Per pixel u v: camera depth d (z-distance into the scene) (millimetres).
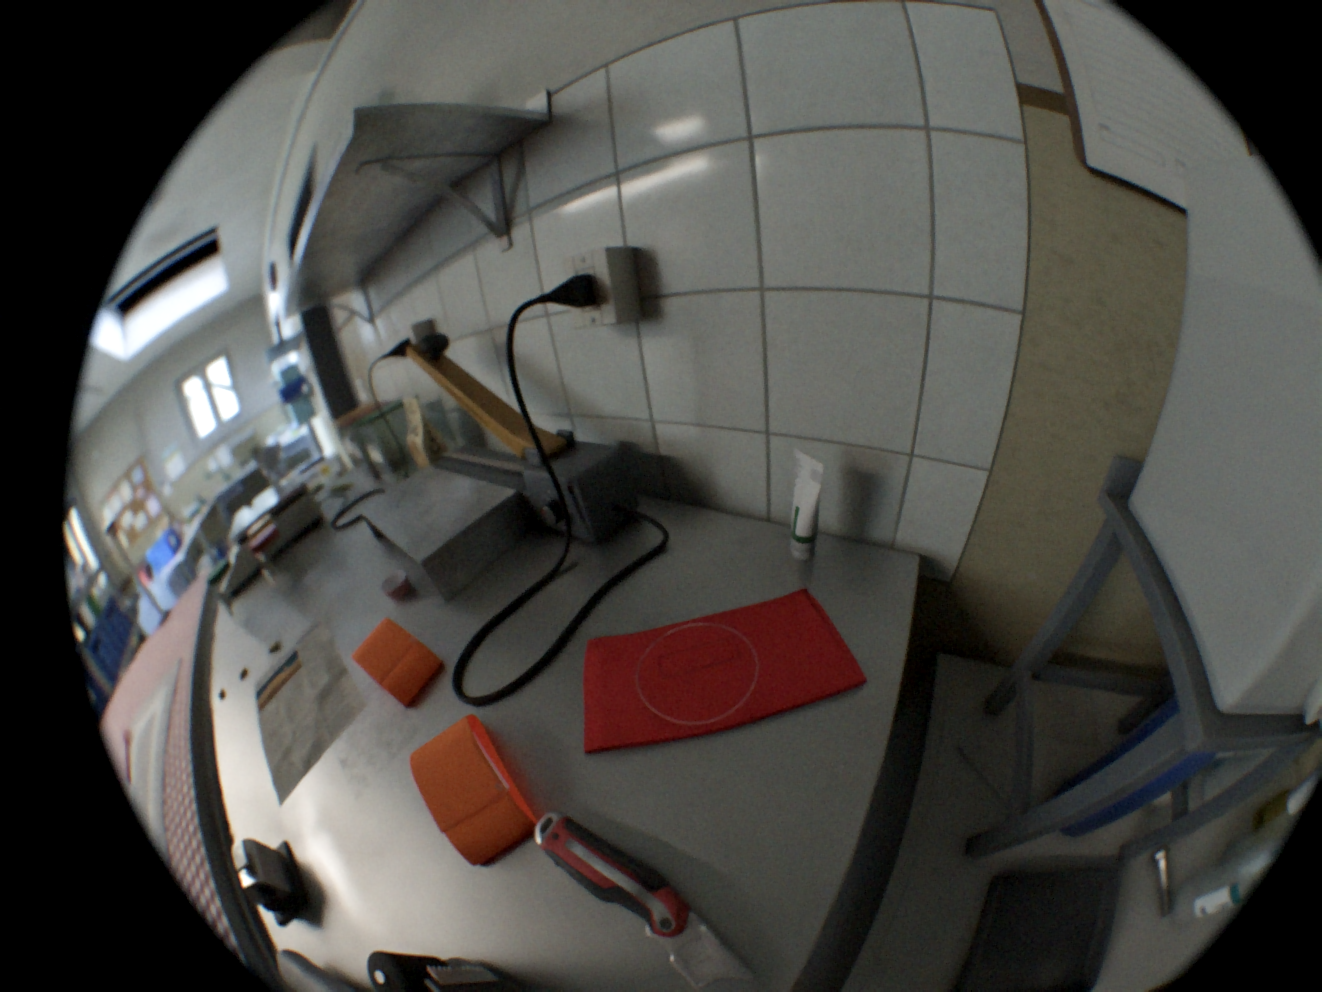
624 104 228
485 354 530
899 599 322
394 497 464
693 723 240
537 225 354
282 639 293
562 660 297
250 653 260
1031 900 157
